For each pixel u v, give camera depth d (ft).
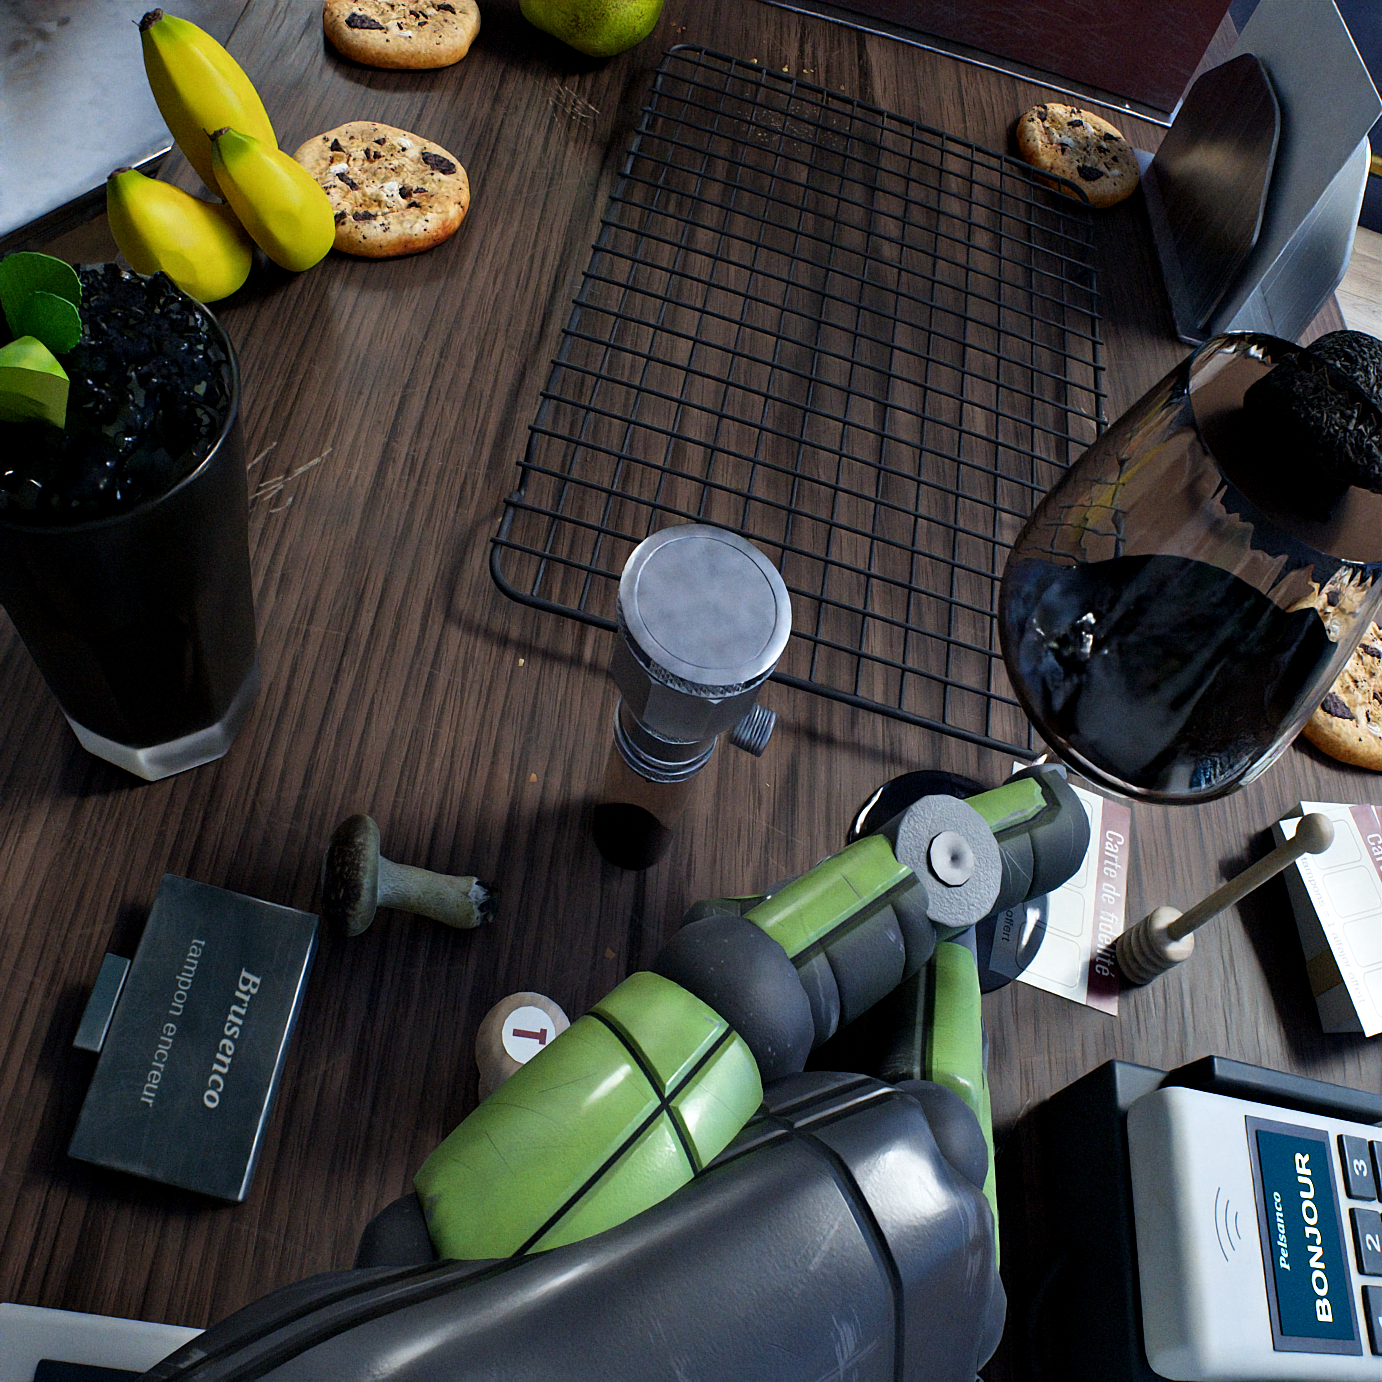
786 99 2.172
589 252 1.834
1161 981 1.445
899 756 1.514
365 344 1.637
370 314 1.667
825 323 1.778
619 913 1.325
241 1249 1.067
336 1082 1.164
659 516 1.609
